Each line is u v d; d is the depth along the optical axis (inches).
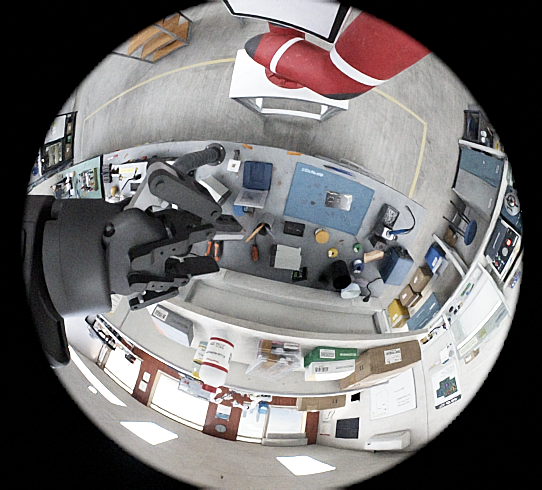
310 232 26.73
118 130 39.63
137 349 130.63
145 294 5.02
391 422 33.73
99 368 72.30
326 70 6.63
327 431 79.96
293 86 17.59
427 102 22.01
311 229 26.44
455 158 29.96
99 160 19.95
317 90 9.70
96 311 1.98
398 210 22.39
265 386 17.96
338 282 28.34
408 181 44.38
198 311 14.46
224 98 37.93
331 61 5.34
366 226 24.88
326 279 29.86
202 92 35.95
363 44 2.13
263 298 30.60
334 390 17.73
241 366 20.06
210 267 6.95
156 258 3.75
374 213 23.52
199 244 30.36
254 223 26.99
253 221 26.82
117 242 2.70
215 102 38.71
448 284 49.67
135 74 22.06
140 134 43.20
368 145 41.60
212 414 100.22
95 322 101.96
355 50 2.93
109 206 2.41
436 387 24.60
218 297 29.39
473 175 21.52
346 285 27.03
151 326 20.57
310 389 18.03
